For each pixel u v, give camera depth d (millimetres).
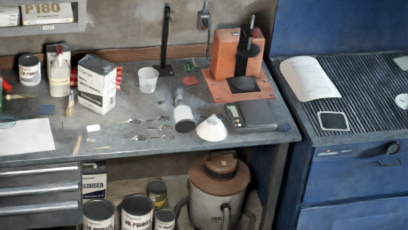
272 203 4304
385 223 4531
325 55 4604
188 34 4370
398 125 4176
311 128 4080
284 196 4458
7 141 3752
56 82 3995
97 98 3923
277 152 4086
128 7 4177
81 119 3936
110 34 4253
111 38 4270
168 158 4892
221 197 4339
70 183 3874
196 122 4000
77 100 4047
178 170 4973
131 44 4323
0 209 3863
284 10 4363
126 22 4231
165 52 4247
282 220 4519
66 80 4006
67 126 3886
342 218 4414
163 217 4430
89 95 3943
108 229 4336
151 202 4402
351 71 4511
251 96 4185
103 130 3888
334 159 4110
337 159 4114
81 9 3741
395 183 4341
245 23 4413
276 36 4459
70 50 4091
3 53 4165
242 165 4500
